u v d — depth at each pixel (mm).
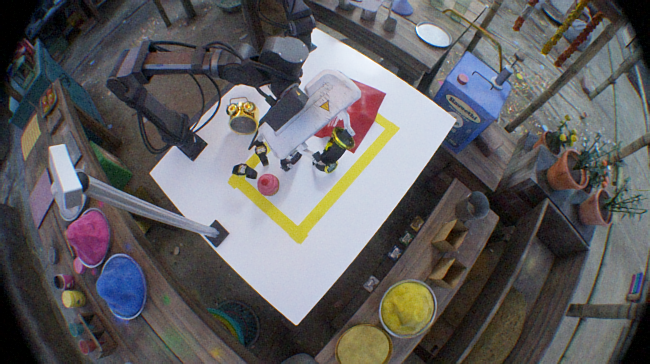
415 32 899
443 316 1351
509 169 1383
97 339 571
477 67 879
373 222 756
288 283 701
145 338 617
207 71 422
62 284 573
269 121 404
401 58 919
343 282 1409
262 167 797
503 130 1183
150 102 549
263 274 707
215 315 1016
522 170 1191
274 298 688
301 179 789
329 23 1013
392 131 841
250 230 741
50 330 1021
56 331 1081
